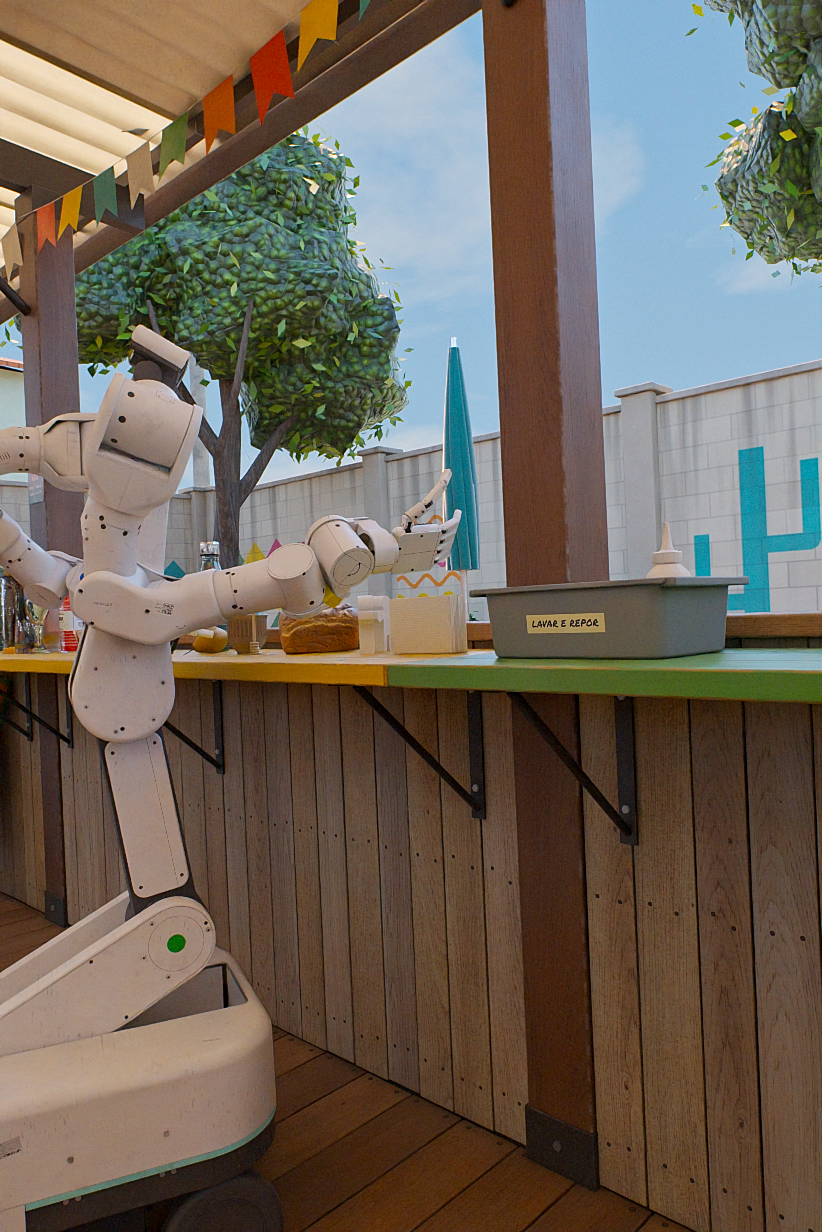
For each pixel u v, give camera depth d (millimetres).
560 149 1530
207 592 1306
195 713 2369
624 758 1451
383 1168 1600
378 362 8979
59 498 2987
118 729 1378
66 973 1354
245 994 1494
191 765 2391
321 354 8750
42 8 2422
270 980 2171
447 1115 1759
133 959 1394
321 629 1751
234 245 7889
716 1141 1367
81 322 7895
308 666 1401
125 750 1432
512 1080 1648
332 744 1976
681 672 956
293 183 8124
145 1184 1244
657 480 7289
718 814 1348
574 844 1520
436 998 1776
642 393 7288
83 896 2875
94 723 1364
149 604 1288
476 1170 1584
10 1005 1333
